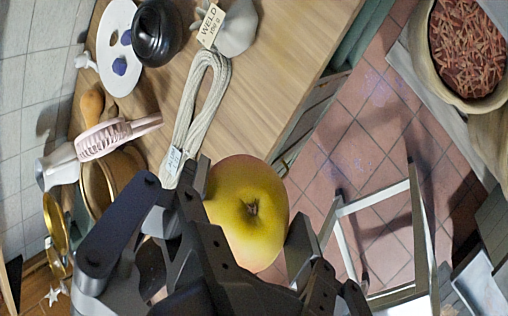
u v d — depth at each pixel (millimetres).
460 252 1103
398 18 1073
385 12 1011
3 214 736
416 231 686
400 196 1239
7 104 576
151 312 78
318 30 437
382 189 1087
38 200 898
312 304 108
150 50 489
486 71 568
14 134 651
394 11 1074
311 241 161
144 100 638
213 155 581
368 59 1179
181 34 509
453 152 1079
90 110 666
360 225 1360
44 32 581
